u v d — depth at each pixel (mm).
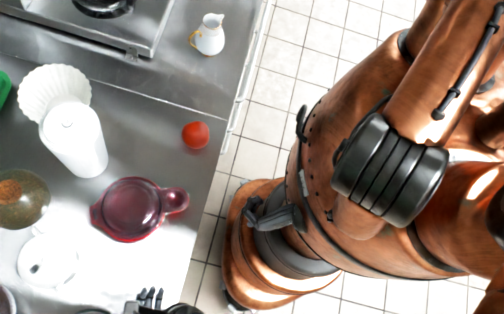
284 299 1501
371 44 2315
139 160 907
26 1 913
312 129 665
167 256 850
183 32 1040
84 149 706
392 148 390
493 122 527
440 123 396
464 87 402
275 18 2248
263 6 2259
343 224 497
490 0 417
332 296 1799
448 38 415
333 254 706
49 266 734
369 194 402
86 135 702
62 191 854
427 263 523
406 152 389
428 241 493
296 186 718
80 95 915
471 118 564
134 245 845
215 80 1011
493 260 428
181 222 879
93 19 951
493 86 588
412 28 589
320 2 2346
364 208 441
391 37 619
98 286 807
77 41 975
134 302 506
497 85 593
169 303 821
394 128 405
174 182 905
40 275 727
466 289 1930
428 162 383
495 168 435
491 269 437
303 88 2132
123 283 817
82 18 946
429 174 378
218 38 964
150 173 902
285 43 2205
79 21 942
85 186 866
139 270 831
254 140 1979
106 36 946
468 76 396
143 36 961
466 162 492
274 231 1155
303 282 1299
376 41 2329
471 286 1940
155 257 845
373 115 416
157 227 836
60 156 719
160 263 843
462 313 1886
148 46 955
